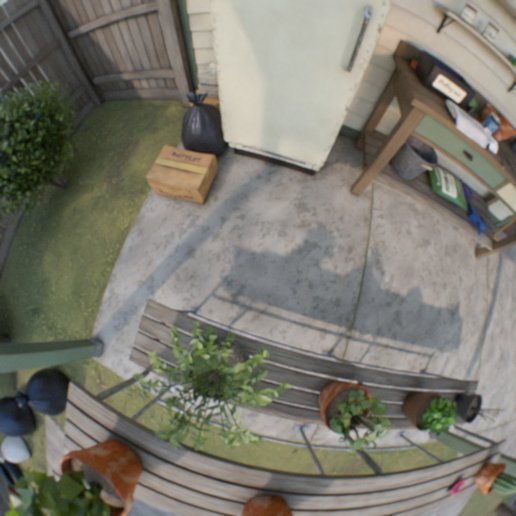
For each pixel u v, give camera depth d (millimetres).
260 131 1064
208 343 398
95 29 841
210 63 1168
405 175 1158
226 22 500
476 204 1187
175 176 1209
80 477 149
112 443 302
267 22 476
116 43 1034
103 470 200
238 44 594
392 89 904
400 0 386
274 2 390
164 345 695
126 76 1383
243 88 816
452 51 478
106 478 187
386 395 639
